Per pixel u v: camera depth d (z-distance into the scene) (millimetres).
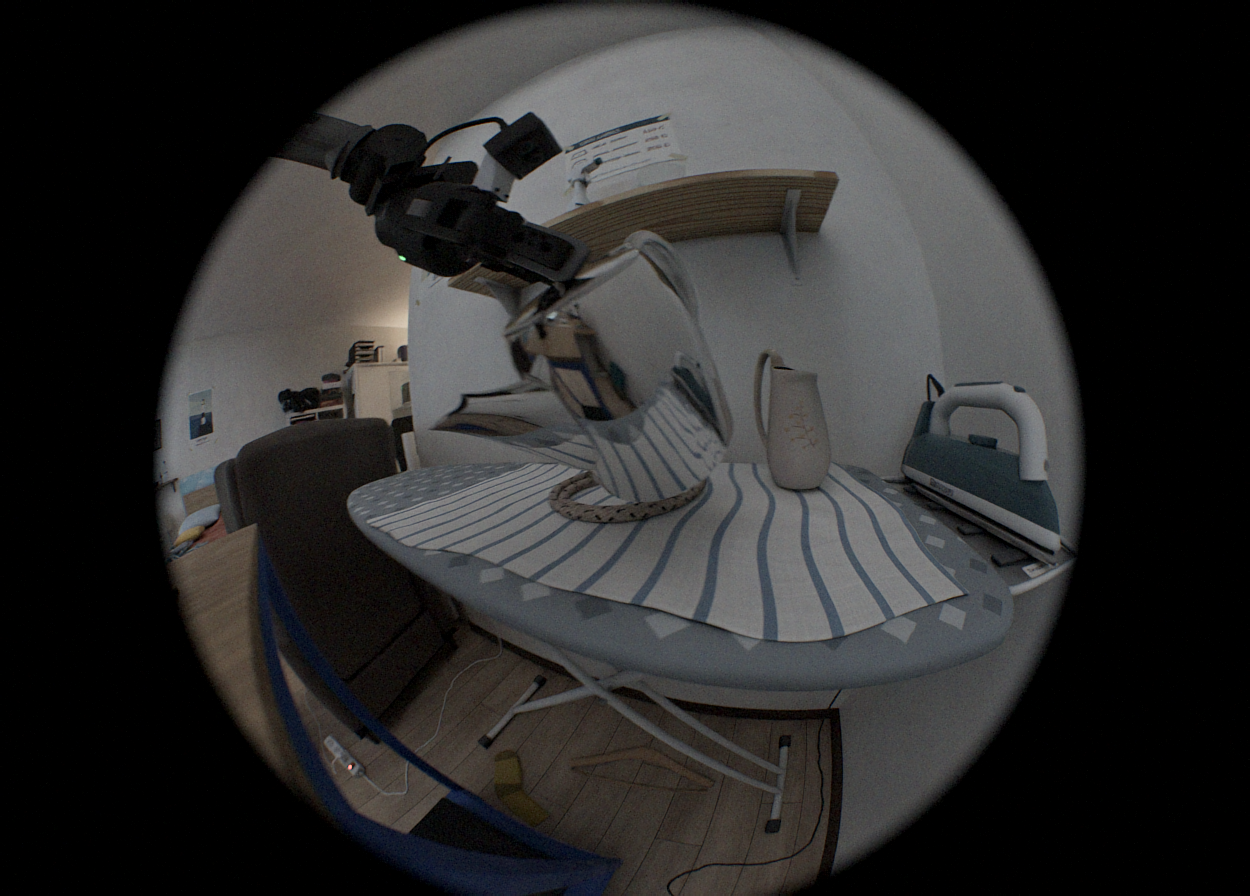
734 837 201
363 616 533
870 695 350
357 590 527
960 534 126
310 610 353
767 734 518
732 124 276
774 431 267
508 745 550
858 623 86
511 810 308
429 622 832
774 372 259
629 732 627
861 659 69
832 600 107
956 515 155
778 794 288
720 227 365
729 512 240
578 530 235
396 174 91
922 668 51
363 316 2179
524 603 143
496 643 1034
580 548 203
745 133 278
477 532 239
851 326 345
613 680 391
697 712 670
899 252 246
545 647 383
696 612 122
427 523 256
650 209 323
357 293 1672
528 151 104
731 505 256
